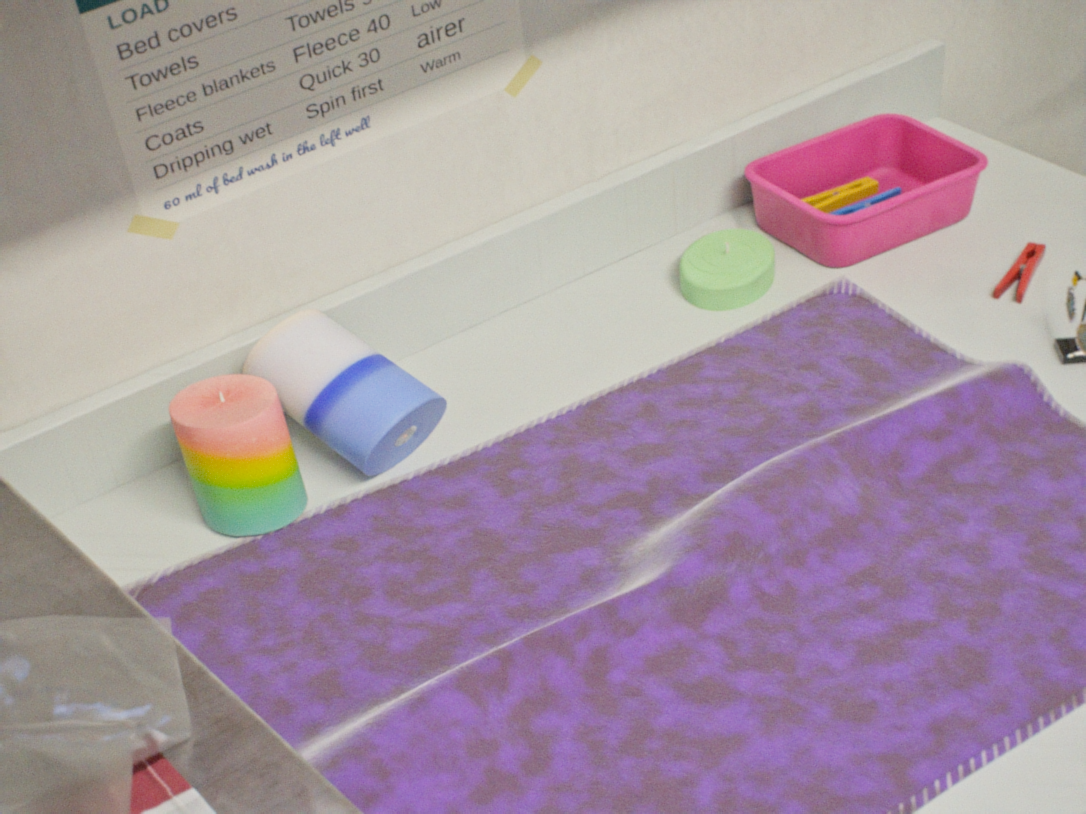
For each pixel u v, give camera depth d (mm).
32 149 1102
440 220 1338
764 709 1063
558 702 1073
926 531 1175
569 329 1385
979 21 1597
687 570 1110
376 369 1224
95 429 1226
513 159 1349
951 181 1414
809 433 1260
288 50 1174
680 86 1414
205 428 1153
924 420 1228
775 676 1083
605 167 1413
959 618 1112
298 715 1082
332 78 1207
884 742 1038
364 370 1221
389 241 1319
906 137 1501
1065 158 1802
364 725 1032
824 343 1345
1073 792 1005
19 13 1049
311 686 1100
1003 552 1156
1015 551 1156
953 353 1324
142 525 1234
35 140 1100
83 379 1221
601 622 1091
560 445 1269
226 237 1228
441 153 1303
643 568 1139
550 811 1013
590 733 1056
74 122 1110
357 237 1298
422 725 1028
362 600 1158
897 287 1402
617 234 1436
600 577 1158
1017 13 1624
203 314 1252
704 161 1451
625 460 1252
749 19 1419
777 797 1012
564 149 1375
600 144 1396
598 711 1069
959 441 1235
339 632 1136
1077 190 1496
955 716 1050
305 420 1233
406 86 1249
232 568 1189
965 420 1241
